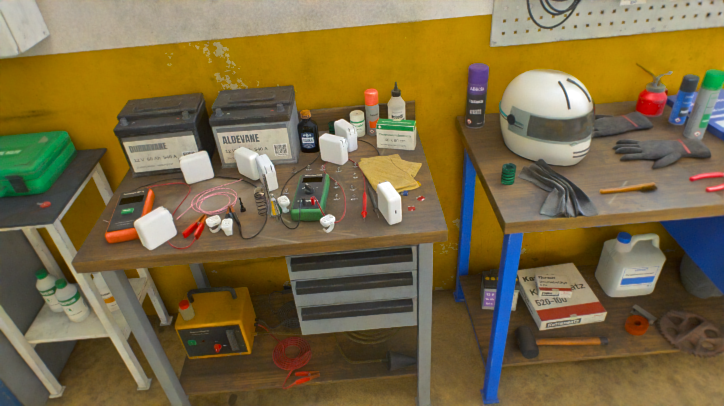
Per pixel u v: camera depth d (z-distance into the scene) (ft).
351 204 4.392
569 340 5.701
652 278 6.101
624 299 6.256
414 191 4.481
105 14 4.804
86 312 6.066
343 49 5.116
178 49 5.038
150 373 6.516
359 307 4.631
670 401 5.663
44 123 5.455
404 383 6.110
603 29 5.069
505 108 4.711
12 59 5.021
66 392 6.377
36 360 5.967
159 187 4.866
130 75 5.177
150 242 4.030
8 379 5.678
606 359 6.167
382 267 4.415
